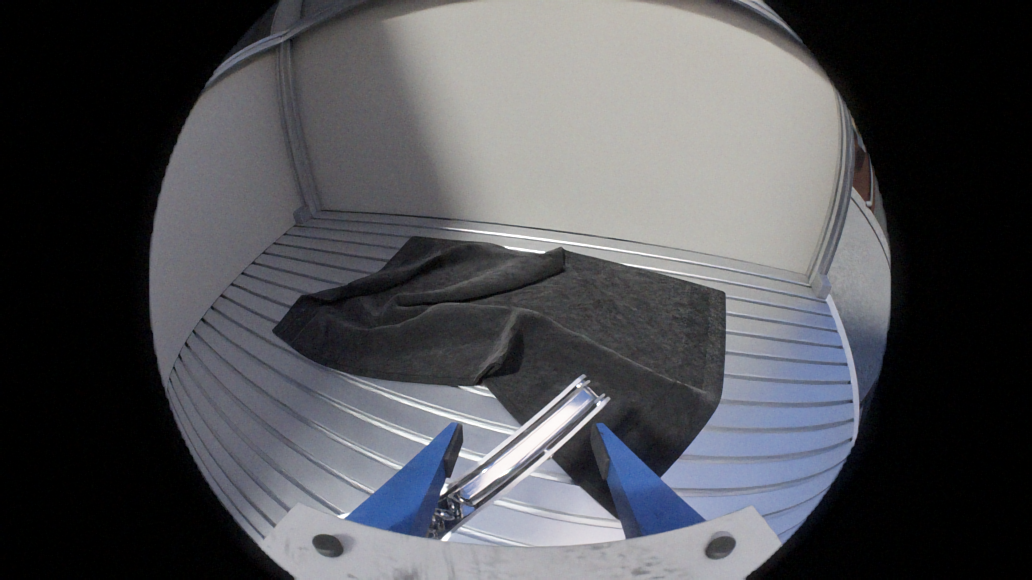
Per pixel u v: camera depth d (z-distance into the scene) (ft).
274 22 1.664
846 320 4.601
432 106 1.962
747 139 1.523
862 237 7.471
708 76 1.393
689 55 1.357
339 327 1.531
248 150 1.892
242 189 1.946
